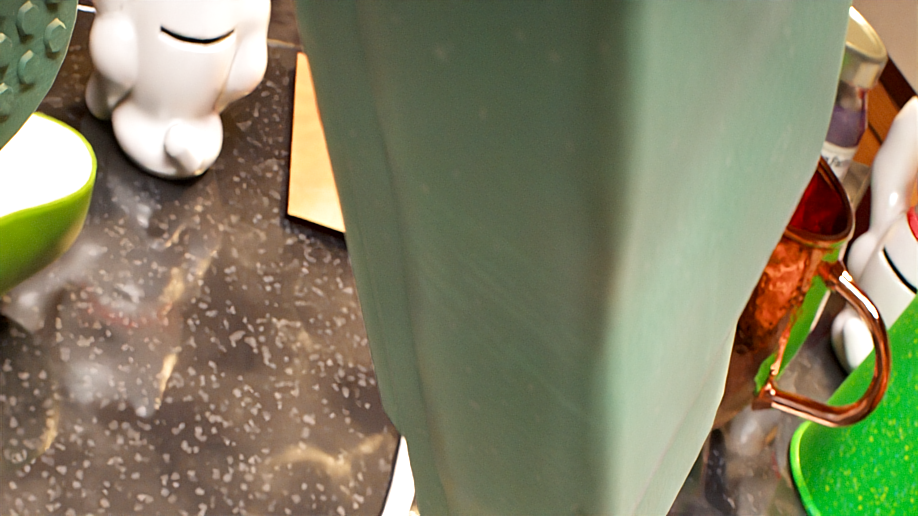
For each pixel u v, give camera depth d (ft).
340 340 1.419
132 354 1.288
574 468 0.179
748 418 1.629
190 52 1.381
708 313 0.188
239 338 1.361
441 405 0.193
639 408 0.174
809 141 0.204
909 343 1.421
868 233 1.802
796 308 1.347
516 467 0.191
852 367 1.777
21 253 1.138
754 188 0.182
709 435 1.570
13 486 1.129
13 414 1.182
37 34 0.391
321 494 1.261
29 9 0.380
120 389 1.252
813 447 1.563
